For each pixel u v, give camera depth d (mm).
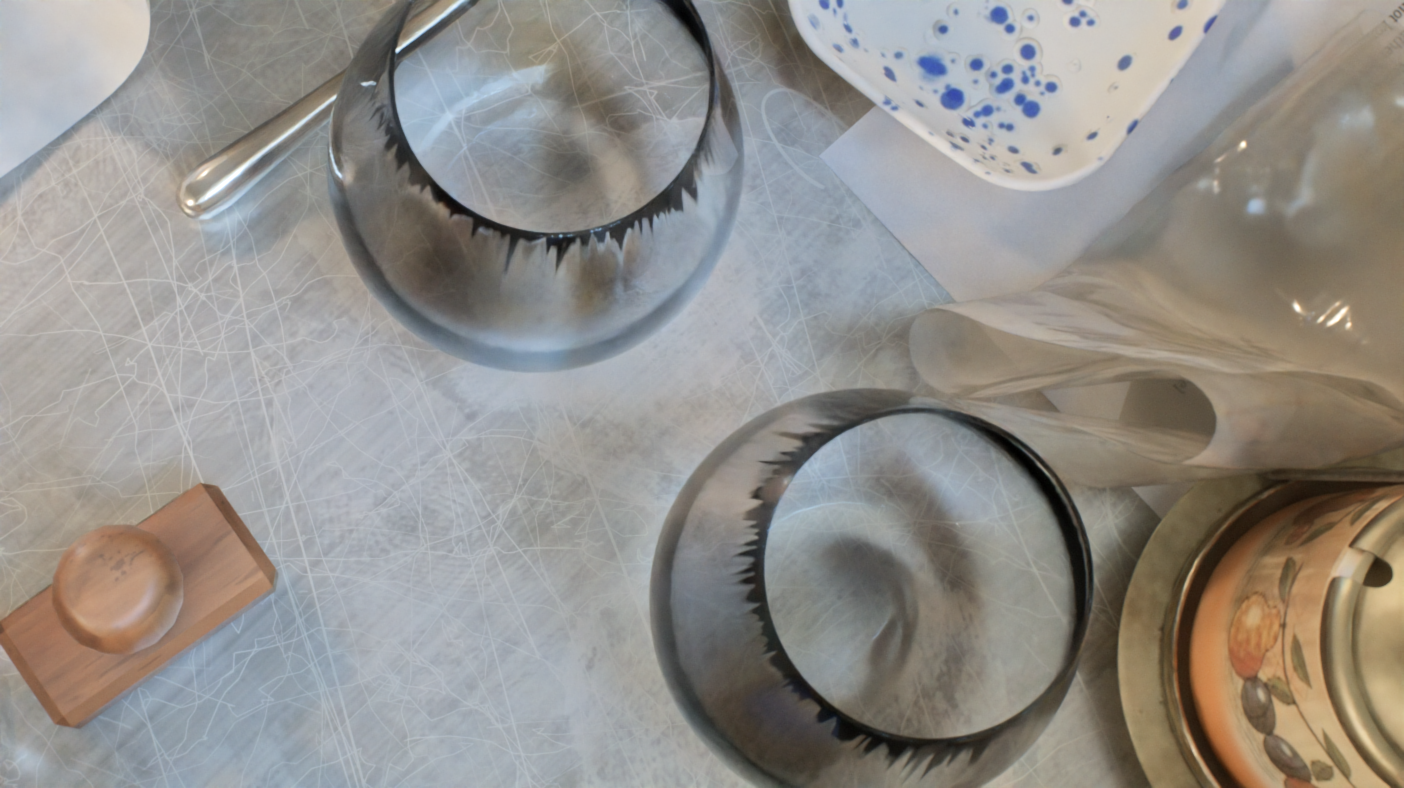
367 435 572
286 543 567
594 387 576
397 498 569
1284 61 596
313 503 568
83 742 557
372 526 568
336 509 568
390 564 567
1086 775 564
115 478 568
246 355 574
